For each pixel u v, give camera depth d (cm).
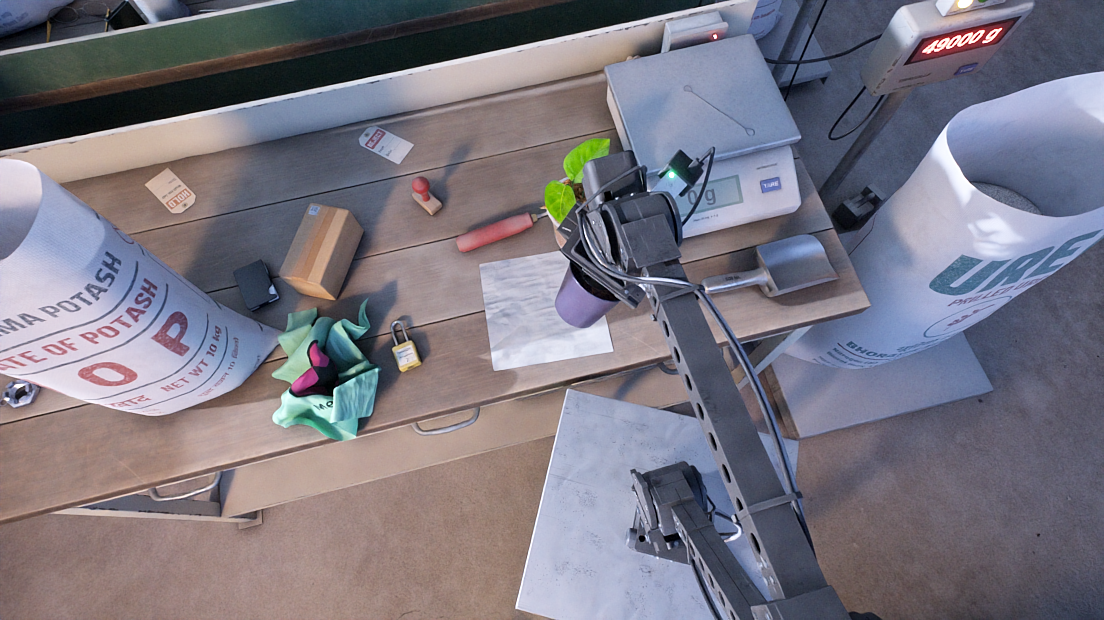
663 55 112.5
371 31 132.8
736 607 56.2
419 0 128.5
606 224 58.6
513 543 173.1
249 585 171.5
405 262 110.9
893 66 124.6
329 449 164.7
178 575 173.2
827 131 221.1
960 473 176.3
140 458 99.3
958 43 122.2
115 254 70.2
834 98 226.4
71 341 73.8
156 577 173.2
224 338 93.2
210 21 121.9
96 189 118.8
